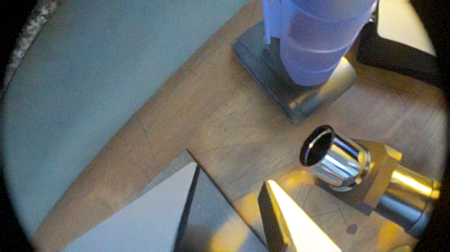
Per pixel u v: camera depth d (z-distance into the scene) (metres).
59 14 0.090
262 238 0.153
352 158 0.105
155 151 0.187
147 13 0.128
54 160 0.167
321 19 0.056
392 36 0.110
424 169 0.128
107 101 0.164
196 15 0.159
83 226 0.199
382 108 0.143
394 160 0.098
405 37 0.108
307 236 0.053
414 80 0.138
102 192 0.197
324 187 0.134
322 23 0.058
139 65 0.159
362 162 0.106
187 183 0.064
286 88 0.124
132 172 0.191
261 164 0.161
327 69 0.091
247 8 0.183
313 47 0.073
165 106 0.191
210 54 0.186
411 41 0.106
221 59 0.183
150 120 0.193
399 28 0.109
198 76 0.186
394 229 0.128
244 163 0.165
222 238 0.157
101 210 0.195
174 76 0.193
